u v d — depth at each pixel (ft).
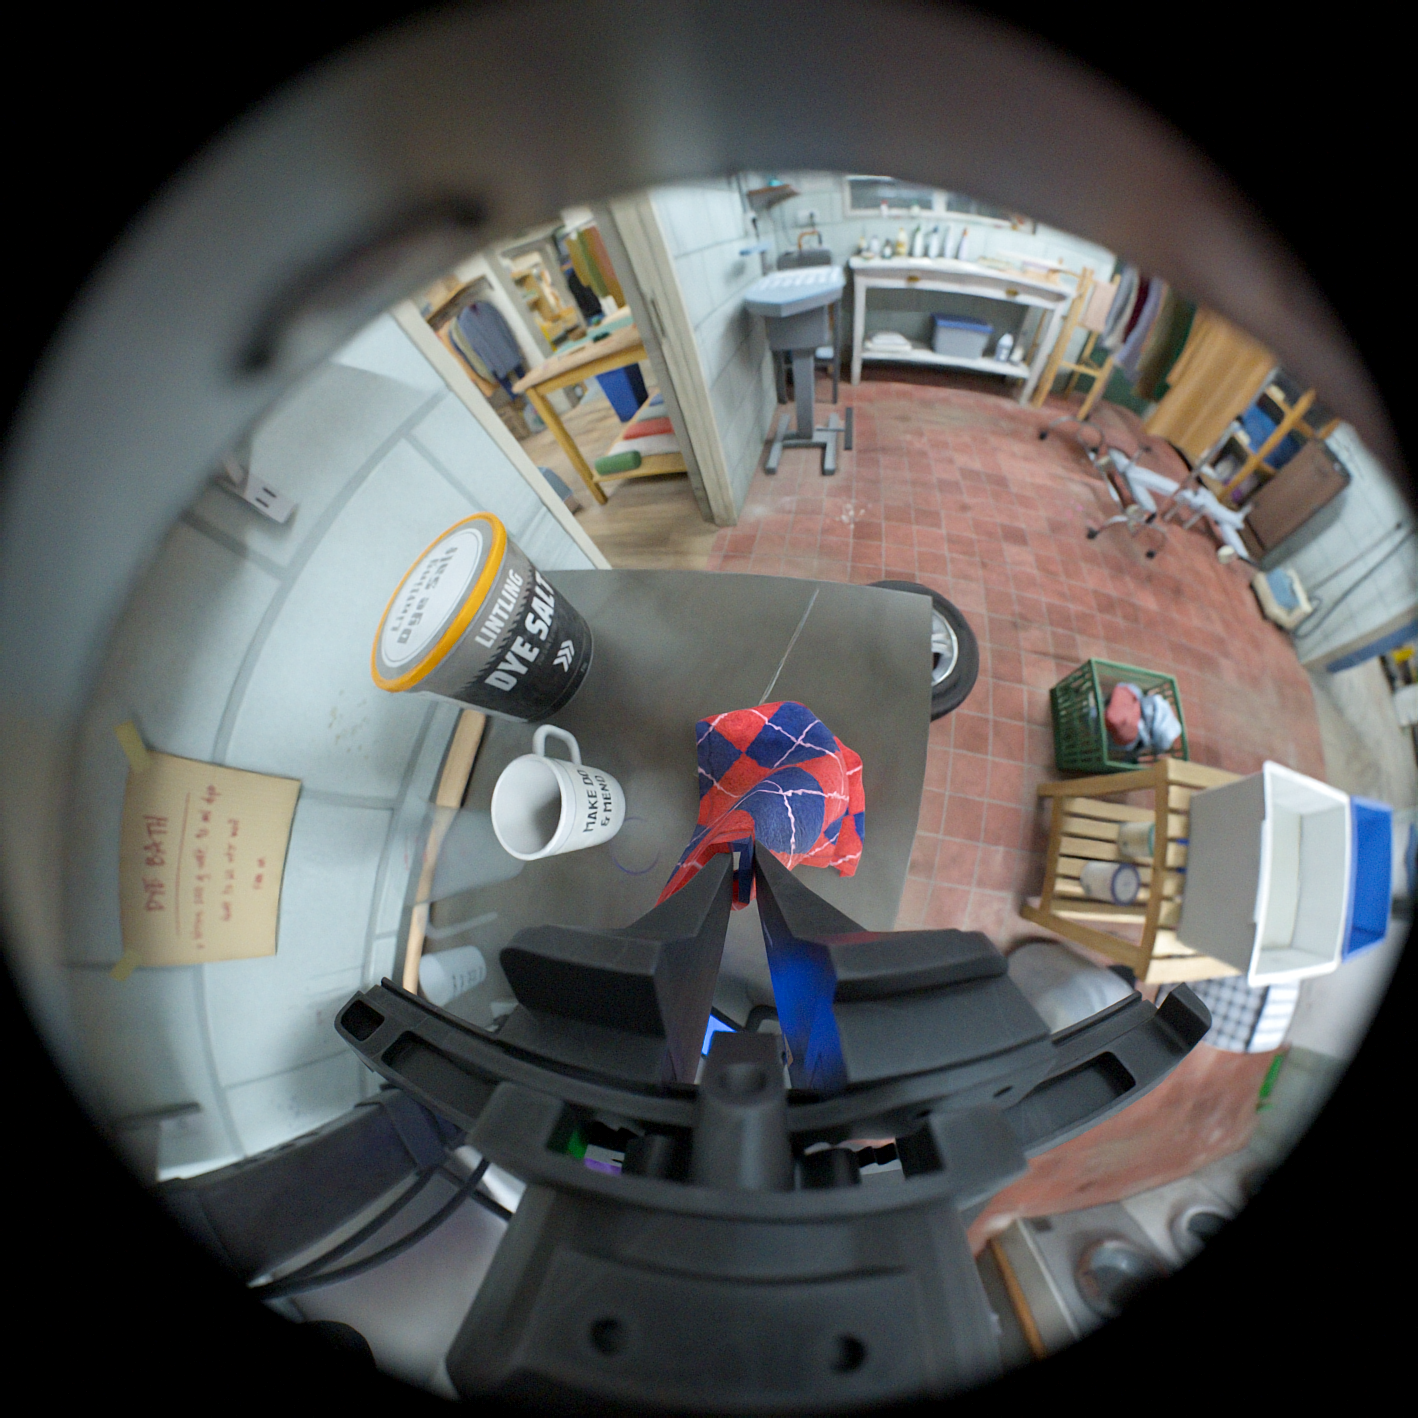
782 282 2.514
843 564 4.177
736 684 0.985
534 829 0.810
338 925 0.773
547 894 0.913
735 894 0.420
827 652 0.938
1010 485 3.827
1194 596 2.167
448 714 1.291
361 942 0.855
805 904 0.212
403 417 0.751
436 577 0.748
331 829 0.798
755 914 0.747
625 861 0.889
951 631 2.979
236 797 0.476
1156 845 1.036
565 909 0.881
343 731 0.846
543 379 3.498
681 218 1.440
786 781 0.521
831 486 4.763
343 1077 0.559
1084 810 2.004
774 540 4.647
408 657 0.650
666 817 0.903
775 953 0.223
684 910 0.215
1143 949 0.831
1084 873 1.793
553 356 3.891
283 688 0.630
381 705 0.983
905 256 3.258
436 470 0.959
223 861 0.407
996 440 4.213
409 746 1.119
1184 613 2.219
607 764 1.013
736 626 1.055
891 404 5.256
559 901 0.895
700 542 5.041
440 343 0.721
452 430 0.947
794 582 1.053
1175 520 2.512
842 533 4.365
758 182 2.222
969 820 2.734
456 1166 0.376
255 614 0.511
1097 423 3.628
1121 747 1.915
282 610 0.592
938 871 2.667
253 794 0.530
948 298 3.726
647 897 0.835
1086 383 3.704
